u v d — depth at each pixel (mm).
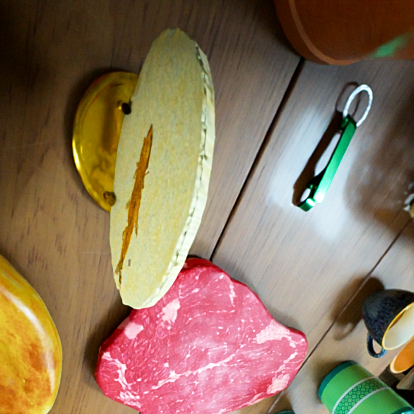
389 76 237
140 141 145
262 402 456
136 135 149
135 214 154
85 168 200
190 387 350
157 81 130
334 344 429
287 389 458
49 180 203
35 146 190
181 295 272
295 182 263
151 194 138
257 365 369
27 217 211
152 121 135
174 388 342
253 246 288
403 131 269
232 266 293
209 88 106
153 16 174
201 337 310
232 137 225
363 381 432
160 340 295
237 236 275
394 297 356
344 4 150
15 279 207
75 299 259
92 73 179
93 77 180
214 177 238
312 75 219
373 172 284
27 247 223
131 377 312
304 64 213
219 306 296
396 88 245
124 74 179
